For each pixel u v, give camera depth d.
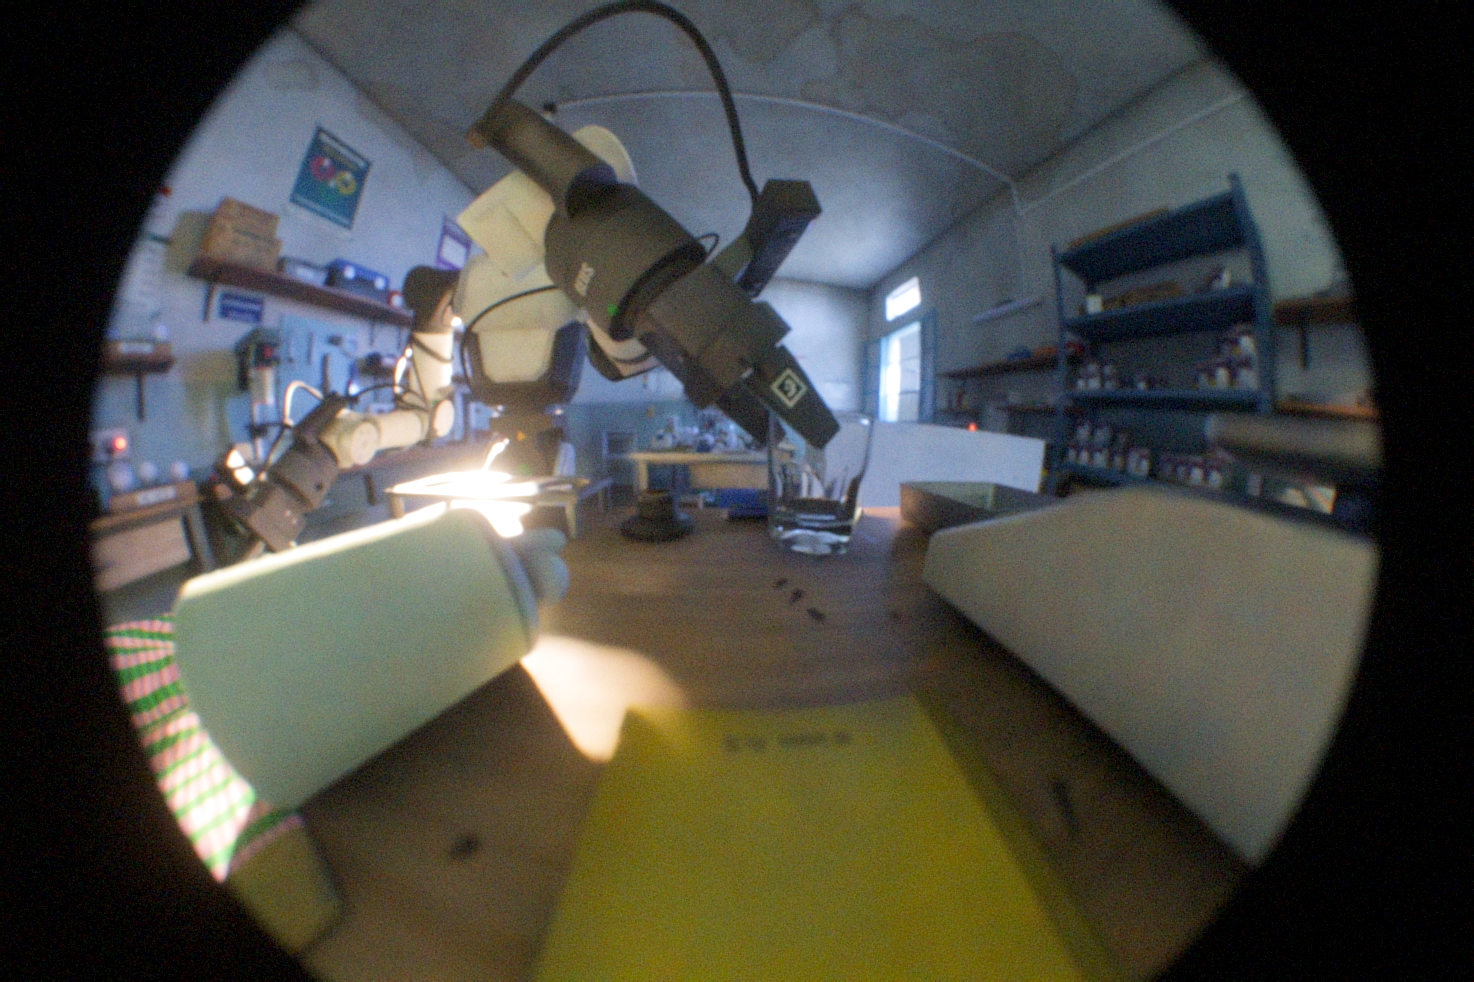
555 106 0.847
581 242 0.127
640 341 0.178
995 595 0.090
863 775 0.053
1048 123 0.570
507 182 0.111
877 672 0.097
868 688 0.089
